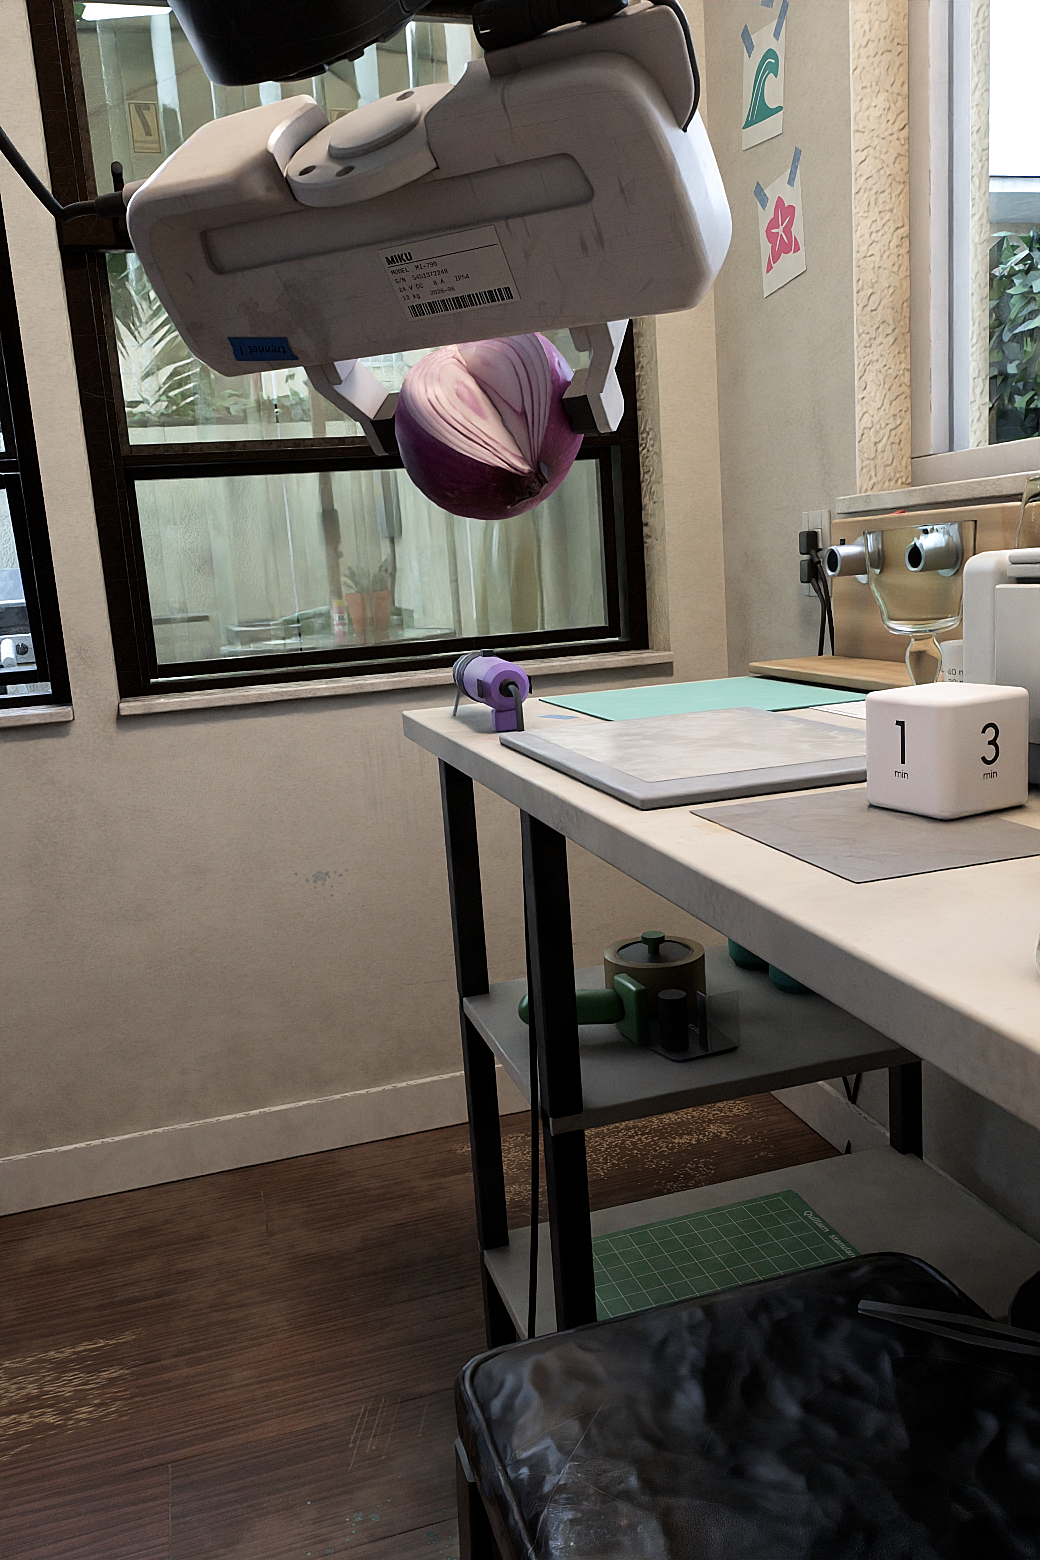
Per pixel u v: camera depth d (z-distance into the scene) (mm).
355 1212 1725
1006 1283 1233
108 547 1776
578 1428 623
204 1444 1284
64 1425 1329
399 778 1863
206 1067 1847
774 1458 598
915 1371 650
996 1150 1448
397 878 1887
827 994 467
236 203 380
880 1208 1386
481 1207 1347
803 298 1638
